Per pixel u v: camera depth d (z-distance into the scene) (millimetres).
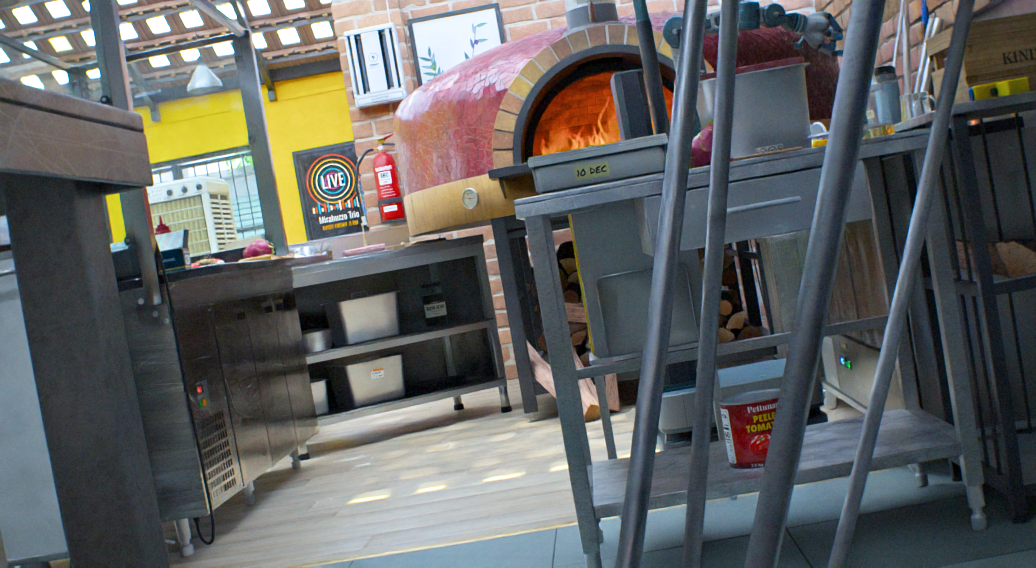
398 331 6521
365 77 8054
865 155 2872
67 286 681
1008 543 2770
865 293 3832
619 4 8118
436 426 6582
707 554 3177
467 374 7004
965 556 2741
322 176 11348
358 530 4246
